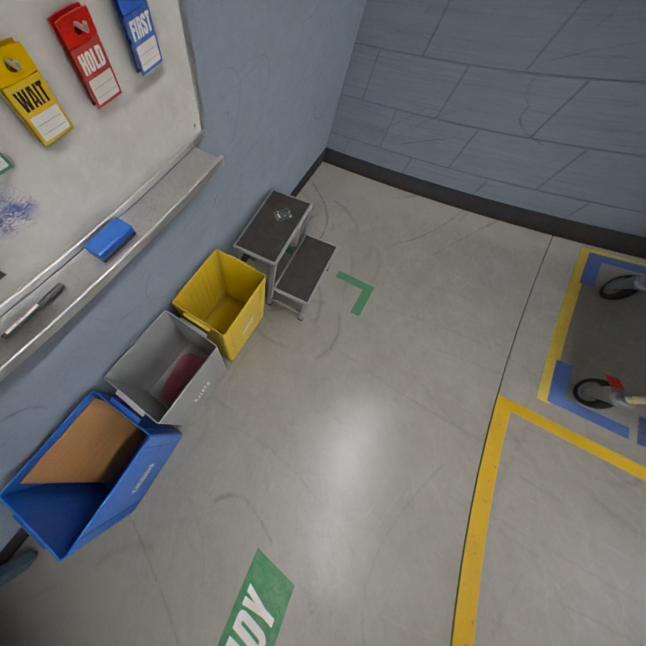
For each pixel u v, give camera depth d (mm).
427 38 1354
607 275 1557
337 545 1103
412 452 1223
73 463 998
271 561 1088
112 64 531
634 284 1384
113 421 1073
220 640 1020
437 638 1018
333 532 1118
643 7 1110
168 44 604
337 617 1033
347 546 1102
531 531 1126
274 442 1248
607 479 1194
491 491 1170
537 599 1059
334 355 1410
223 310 1528
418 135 1619
